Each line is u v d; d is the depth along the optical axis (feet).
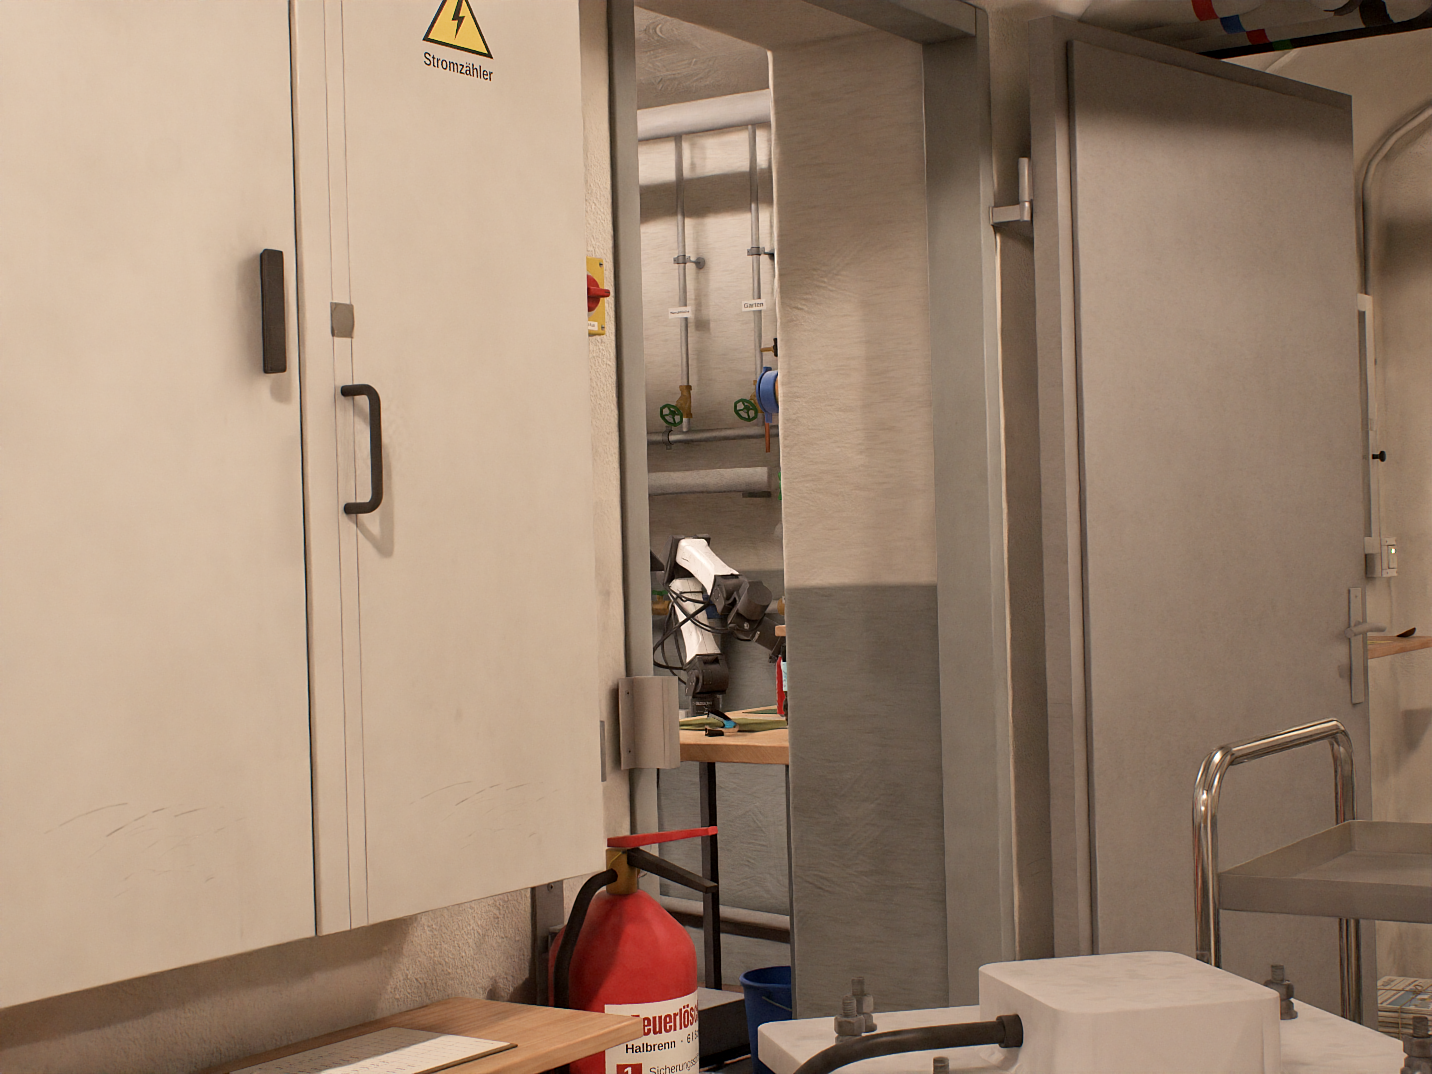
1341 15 11.591
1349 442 12.981
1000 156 11.301
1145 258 11.416
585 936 7.638
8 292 5.242
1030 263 11.536
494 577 6.714
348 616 6.173
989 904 11.064
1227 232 12.019
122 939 5.485
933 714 11.376
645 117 17.263
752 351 19.935
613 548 8.399
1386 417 16.748
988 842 11.062
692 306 20.276
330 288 6.144
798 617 11.813
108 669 5.468
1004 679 11.116
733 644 20.084
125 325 5.540
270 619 5.938
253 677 5.880
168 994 6.501
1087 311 11.019
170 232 5.673
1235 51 12.682
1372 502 15.729
